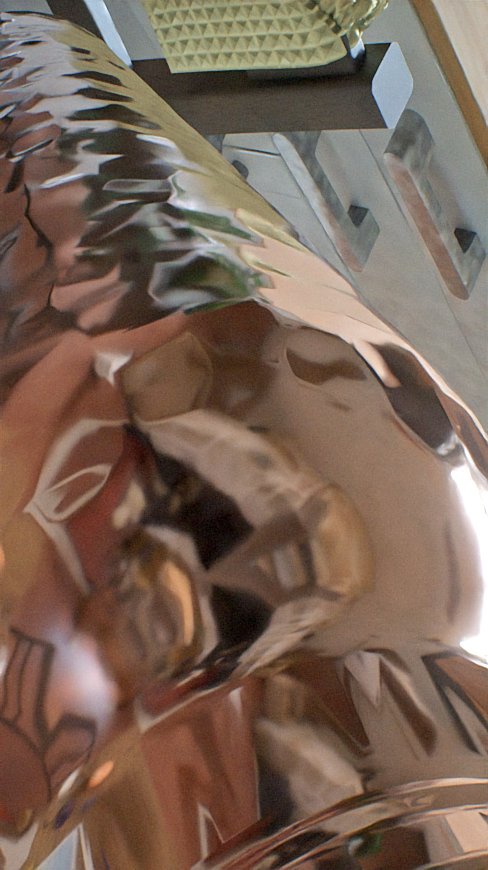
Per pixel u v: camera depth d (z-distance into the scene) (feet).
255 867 0.244
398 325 4.441
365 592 0.307
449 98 3.211
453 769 0.260
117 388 0.342
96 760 0.293
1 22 0.905
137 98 0.673
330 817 0.248
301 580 0.305
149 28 3.838
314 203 3.801
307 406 0.336
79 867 0.278
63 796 0.295
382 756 0.261
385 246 4.047
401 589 0.312
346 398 0.343
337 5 2.015
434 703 0.280
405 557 0.317
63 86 0.671
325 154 3.816
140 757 0.286
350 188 3.889
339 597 0.305
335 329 0.369
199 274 0.393
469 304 4.012
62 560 0.315
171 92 2.419
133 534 0.312
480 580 0.328
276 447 0.324
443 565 0.322
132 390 0.341
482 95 3.176
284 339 0.357
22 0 4.144
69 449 0.334
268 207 0.523
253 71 2.288
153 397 0.338
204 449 0.323
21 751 0.303
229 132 2.412
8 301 0.423
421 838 0.239
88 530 0.316
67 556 0.315
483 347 4.183
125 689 0.297
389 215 3.876
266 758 0.266
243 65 2.243
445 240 3.530
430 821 0.243
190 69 2.315
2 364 0.384
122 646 0.301
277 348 0.353
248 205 0.493
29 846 0.297
